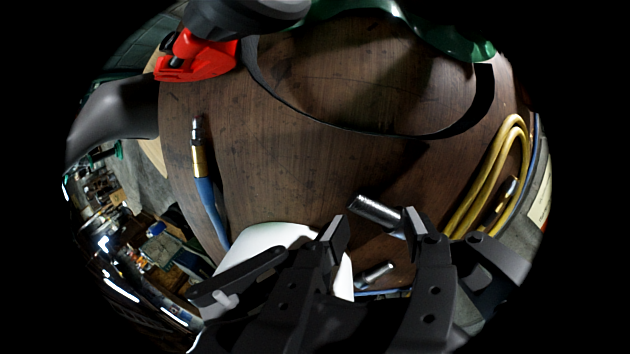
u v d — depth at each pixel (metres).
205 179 0.116
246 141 0.109
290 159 0.113
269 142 0.108
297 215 0.139
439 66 0.054
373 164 0.106
